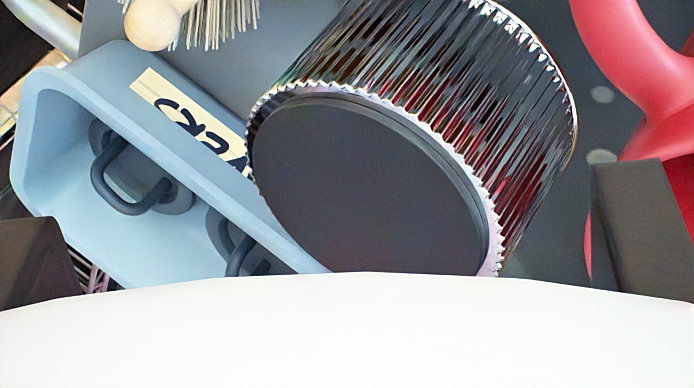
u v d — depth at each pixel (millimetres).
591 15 203
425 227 280
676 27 296
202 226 506
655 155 197
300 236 312
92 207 501
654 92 204
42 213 493
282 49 394
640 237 58
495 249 275
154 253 501
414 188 271
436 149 262
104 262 493
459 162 260
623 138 335
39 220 68
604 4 200
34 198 491
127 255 497
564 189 365
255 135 295
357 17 289
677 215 59
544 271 401
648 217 59
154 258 500
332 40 286
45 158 480
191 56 427
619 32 200
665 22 297
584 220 370
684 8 291
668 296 53
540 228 386
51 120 451
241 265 479
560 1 312
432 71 267
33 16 484
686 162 261
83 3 1342
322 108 269
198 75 433
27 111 432
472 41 276
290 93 276
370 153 271
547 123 284
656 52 199
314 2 368
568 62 326
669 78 201
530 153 280
